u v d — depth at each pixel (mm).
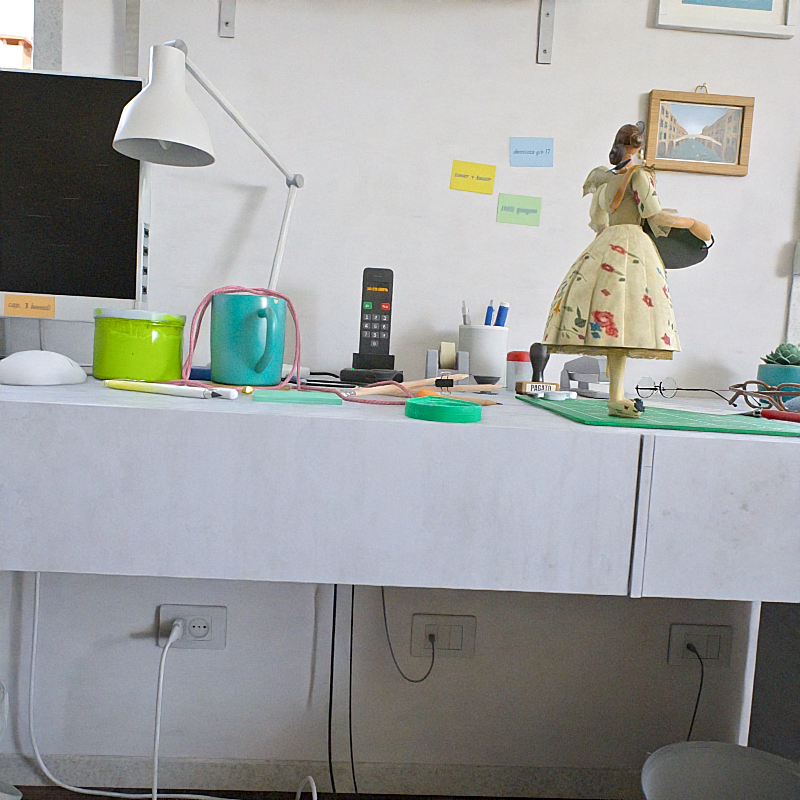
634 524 492
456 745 1217
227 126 1117
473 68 1130
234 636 1182
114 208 926
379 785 1205
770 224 1174
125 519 472
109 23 1097
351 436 475
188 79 1109
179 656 1180
